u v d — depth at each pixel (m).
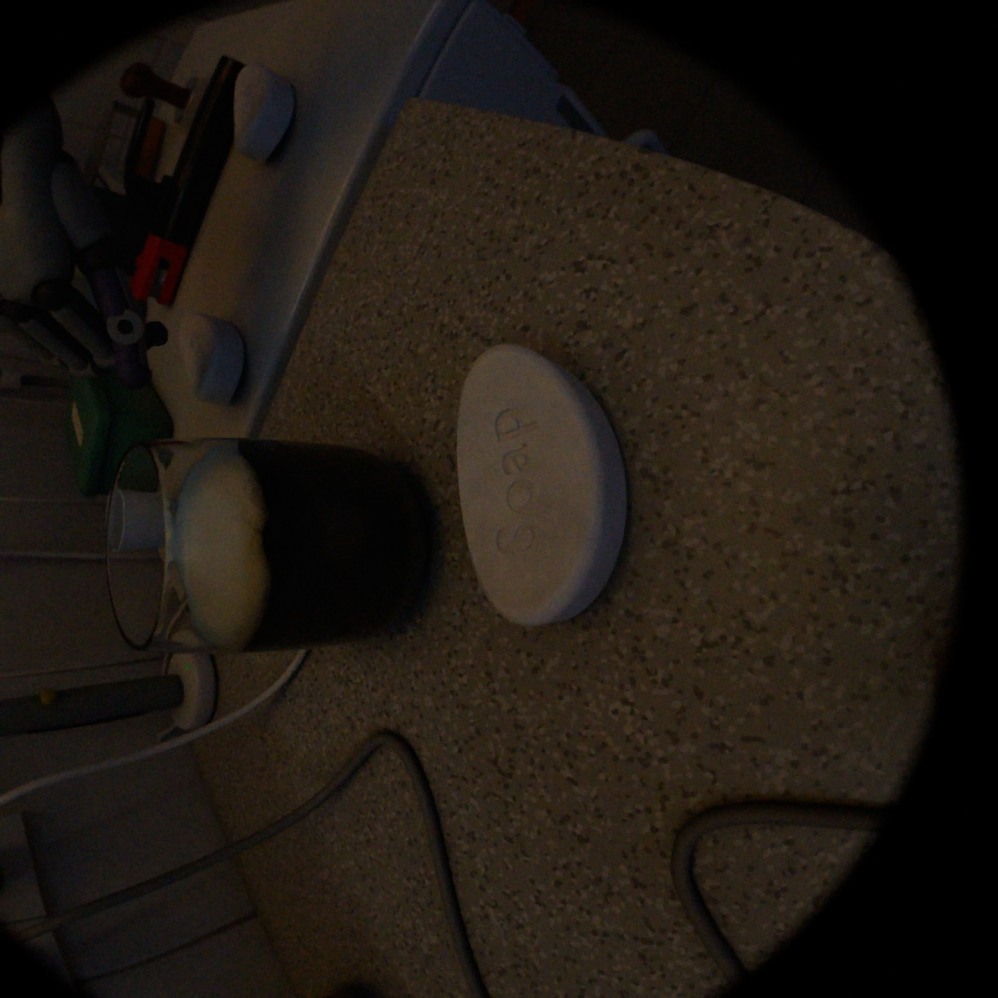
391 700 0.239
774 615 0.129
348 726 0.262
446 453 0.216
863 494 0.114
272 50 0.373
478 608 0.203
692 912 0.134
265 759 0.326
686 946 0.138
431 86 0.271
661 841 0.148
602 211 0.165
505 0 1.131
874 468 0.112
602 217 0.165
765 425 0.131
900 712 0.105
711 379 0.142
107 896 0.201
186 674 0.377
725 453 0.139
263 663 0.328
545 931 0.176
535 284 0.185
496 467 0.167
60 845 0.314
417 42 0.249
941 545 0.100
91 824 0.336
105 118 0.526
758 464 0.133
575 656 0.172
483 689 0.200
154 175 0.587
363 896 0.253
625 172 0.158
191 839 0.364
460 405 0.173
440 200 0.220
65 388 0.721
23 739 0.357
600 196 0.165
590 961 0.162
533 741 0.183
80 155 0.891
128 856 0.332
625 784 0.158
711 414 0.142
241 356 0.364
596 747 0.166
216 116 0.386
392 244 0.243
